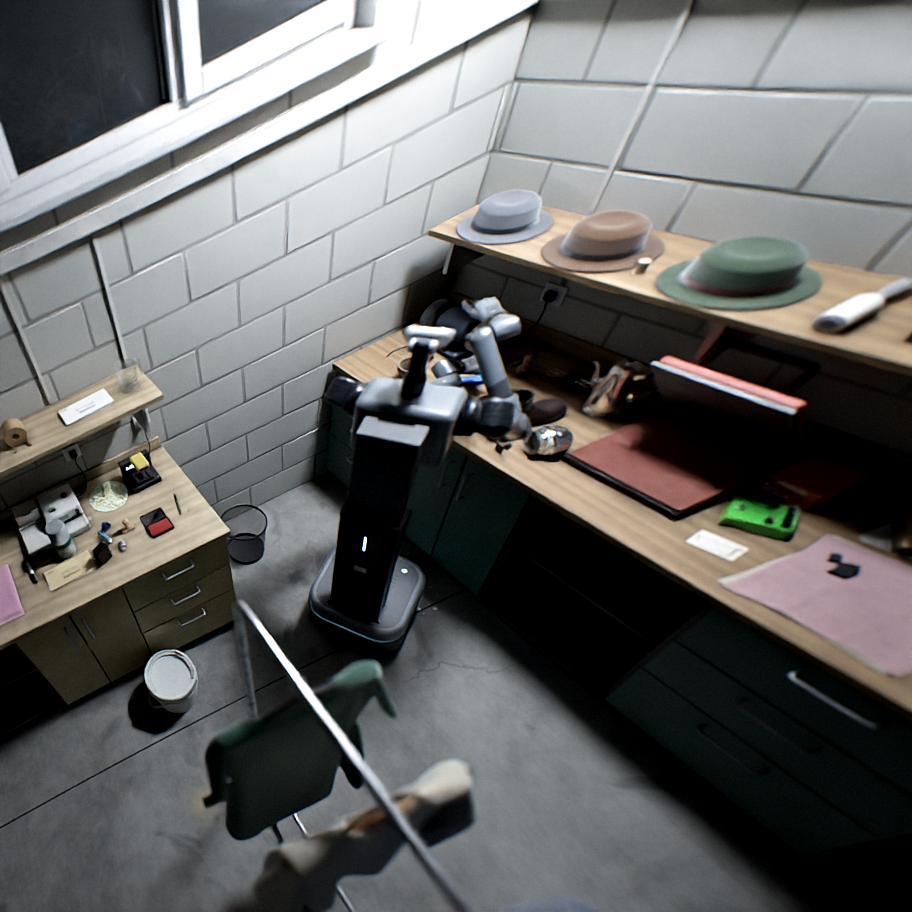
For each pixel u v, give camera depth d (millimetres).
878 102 1510
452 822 1212
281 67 1886
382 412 1803
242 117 1861
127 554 2308
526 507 2126
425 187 2310
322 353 2715
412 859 2131
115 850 2393
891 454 1736
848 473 1734
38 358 2148
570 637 2386
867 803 1629
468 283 2653
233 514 3126
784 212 1708
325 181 2121
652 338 2107
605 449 2001
